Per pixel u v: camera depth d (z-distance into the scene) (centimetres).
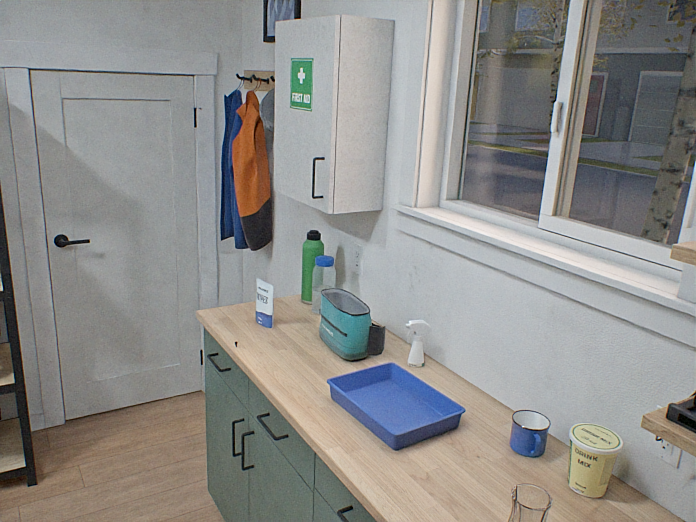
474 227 174.7
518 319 164.0
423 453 147.8
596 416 145.8
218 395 224.2
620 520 128.1
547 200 162.0
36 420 303.4
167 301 323.6
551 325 154.4
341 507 147.9
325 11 231.9
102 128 283.8
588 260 146.9
